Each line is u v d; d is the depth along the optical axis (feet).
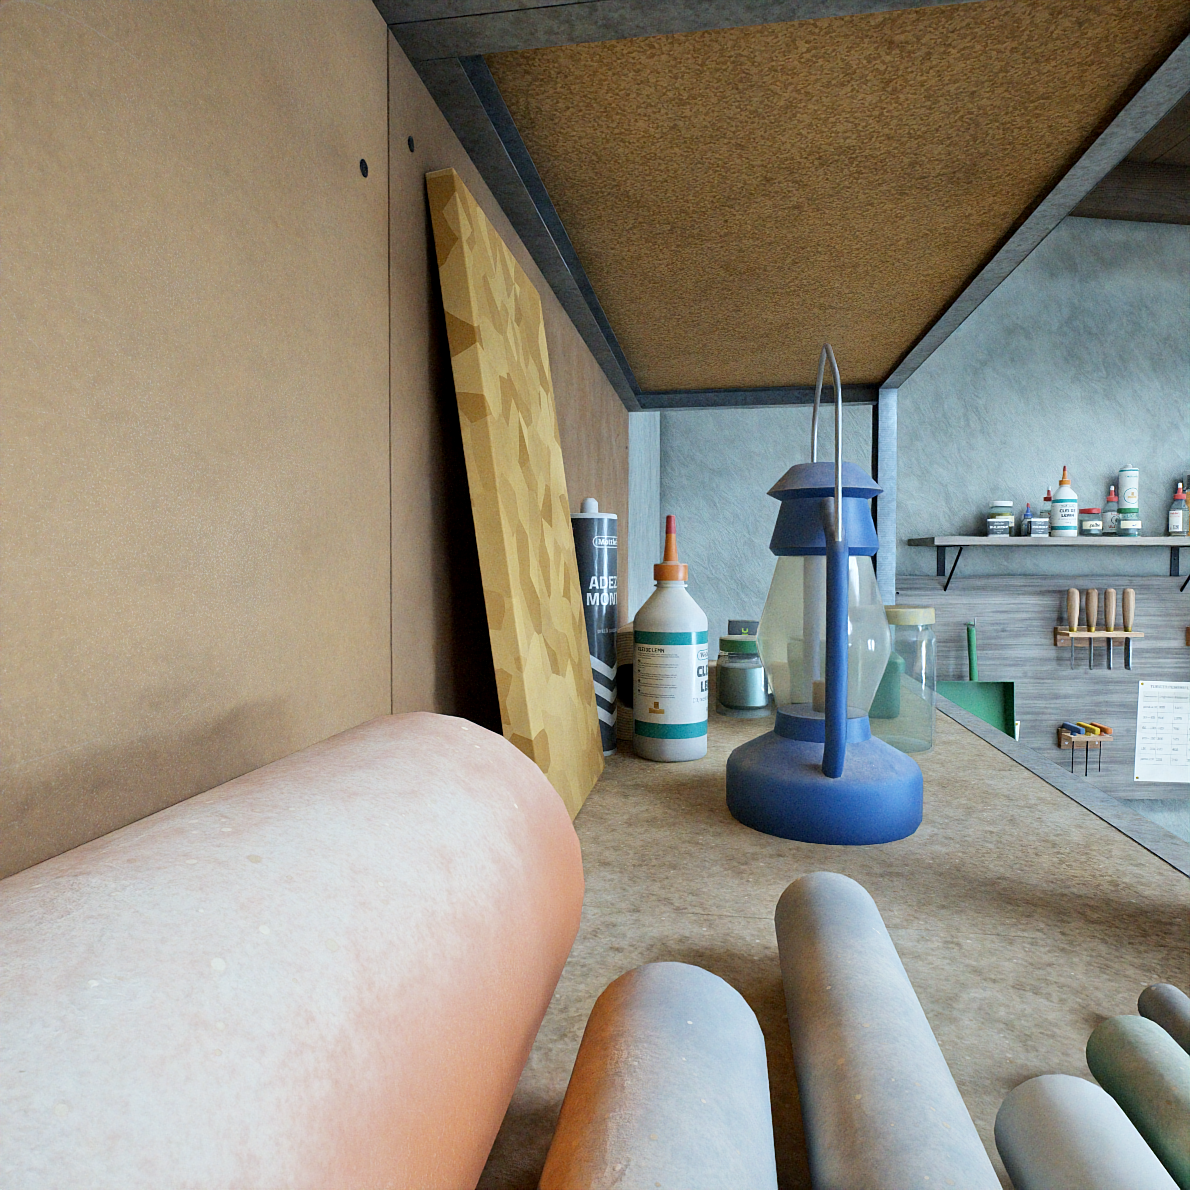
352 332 1.119
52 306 0.620
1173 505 7.753
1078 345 7.699
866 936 0.842
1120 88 1.547
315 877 0.466
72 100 0.638
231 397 0.845
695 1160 0.483
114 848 0.454
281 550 0.942
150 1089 0.302
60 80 0.626
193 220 0.783
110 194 0.678
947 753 2.210
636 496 5.637
